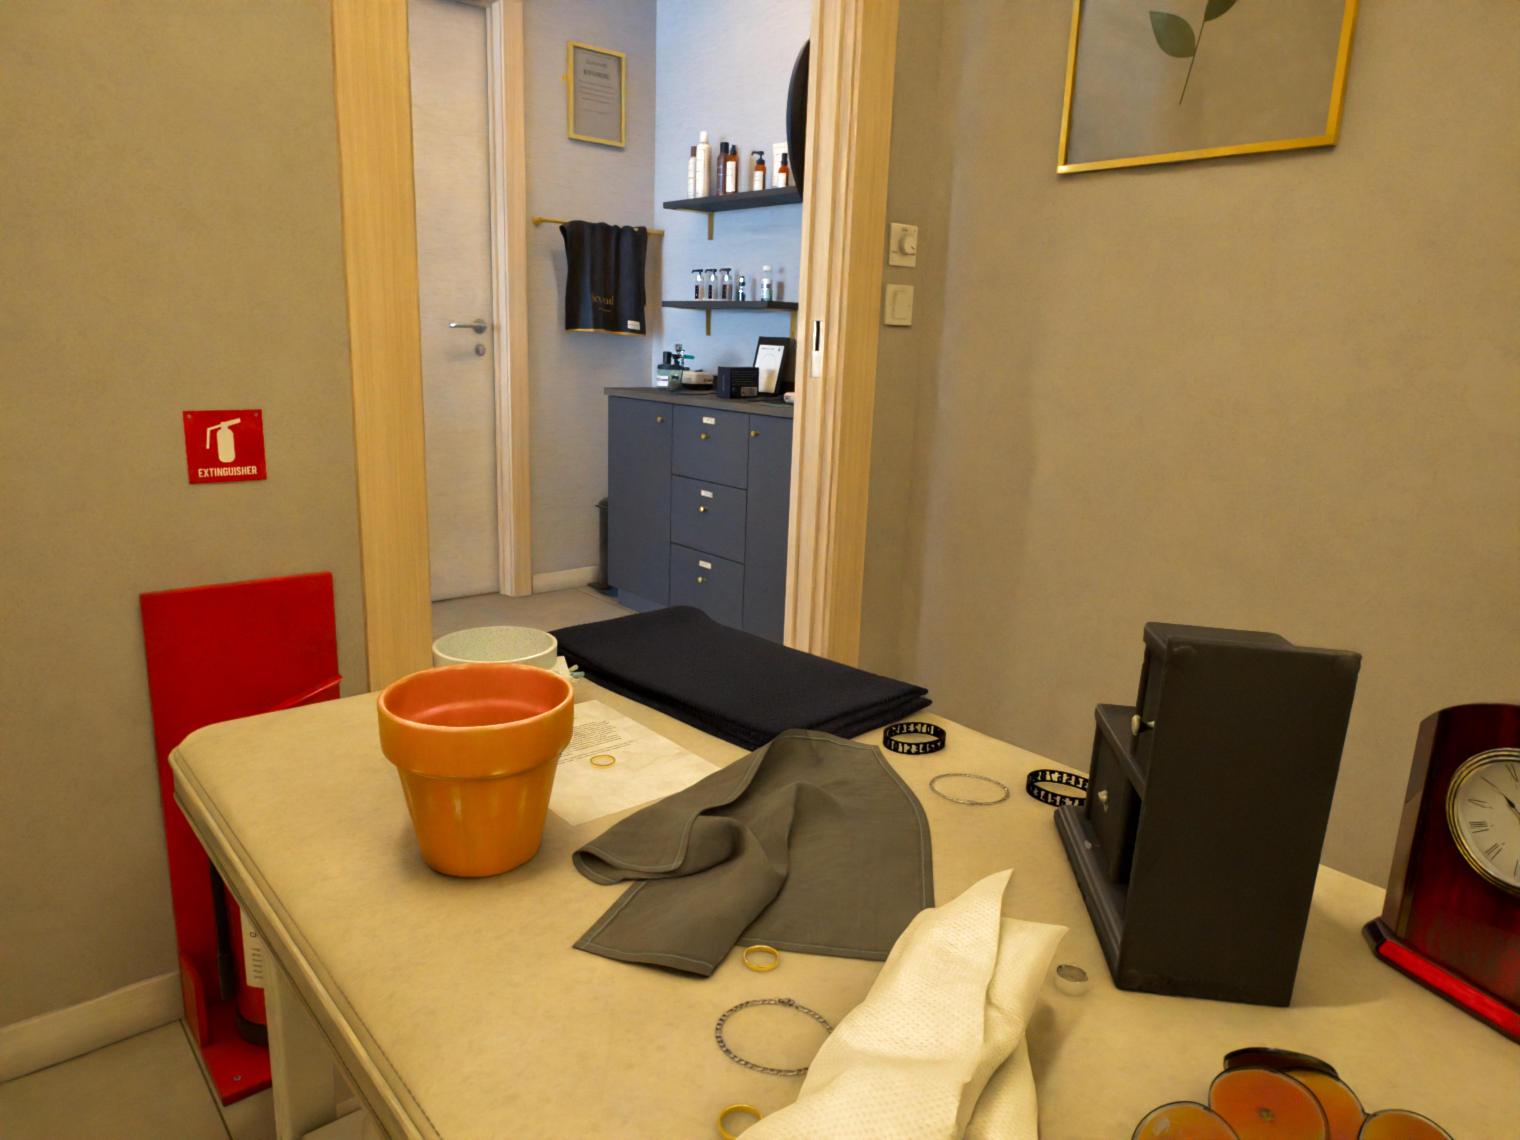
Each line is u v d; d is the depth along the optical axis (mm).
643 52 3798
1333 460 1649
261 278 1379
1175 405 1840
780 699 1072
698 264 3794
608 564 3785
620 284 3851
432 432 3638
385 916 697
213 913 1479
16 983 1356
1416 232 1522
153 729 1387
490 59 3480
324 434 1474
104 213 1251
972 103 2091
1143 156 1808
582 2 3603
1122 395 1916
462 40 3433
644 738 1003
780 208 3420
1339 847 1716
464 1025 592
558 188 3684
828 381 2141
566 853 779
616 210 3856
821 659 1203
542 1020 594
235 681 1435
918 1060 471
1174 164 1787
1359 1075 569
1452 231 1487
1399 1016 622
